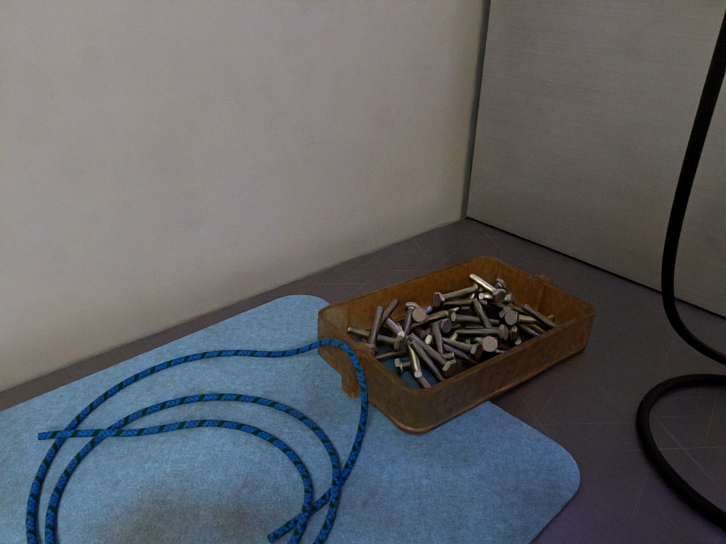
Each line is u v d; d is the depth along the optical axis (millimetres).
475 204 656
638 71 472
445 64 594
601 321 474
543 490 313
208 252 490
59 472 317
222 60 431
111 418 357
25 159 366
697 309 494
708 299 486
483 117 609
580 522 298
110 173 407
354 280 531
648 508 306
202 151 449
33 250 392
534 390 394
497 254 586
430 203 668
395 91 562
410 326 430
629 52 472
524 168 590
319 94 503
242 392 383
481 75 640
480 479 319
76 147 385
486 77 590
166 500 303
